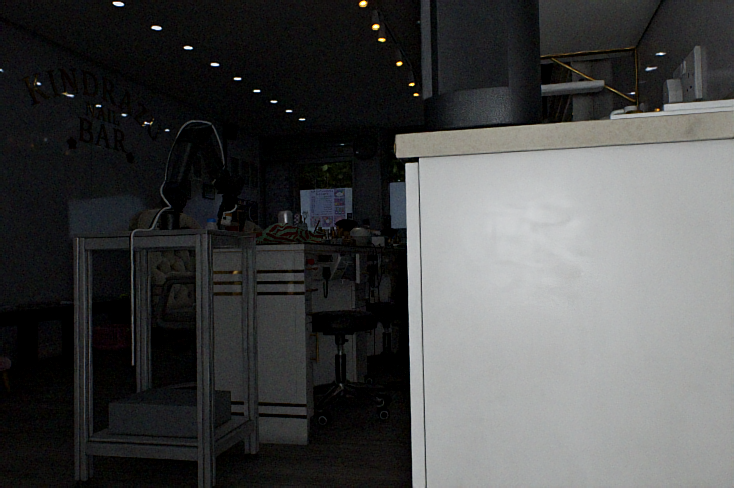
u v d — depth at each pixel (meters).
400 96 6.700
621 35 1.437
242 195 8.131
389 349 3.658
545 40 1.460
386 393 3.235
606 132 0.697
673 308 0.682
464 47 0.752
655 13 1.310
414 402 0.752
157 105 6.263
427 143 0.747
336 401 3.042
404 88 6.389
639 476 0.686
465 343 0.737
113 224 5.531
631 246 0.695
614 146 0.702
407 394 3.201
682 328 0.680
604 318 0.700
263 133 8.482
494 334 0.729
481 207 0.737
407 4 4.282
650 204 0.691
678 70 1.104
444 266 0.745
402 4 4.281
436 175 0.751
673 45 1.169
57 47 4.915
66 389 3.512
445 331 0.743
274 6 4.270
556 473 0.708
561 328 0.711
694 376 0.675
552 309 0.714
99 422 2.759
